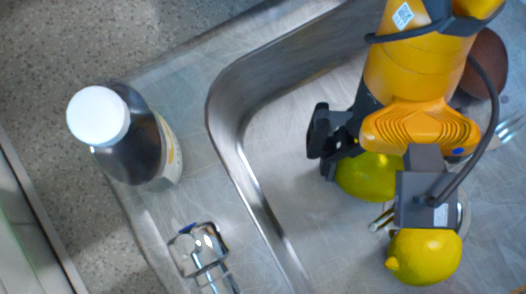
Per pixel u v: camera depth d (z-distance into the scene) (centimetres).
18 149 65.4
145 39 66.2
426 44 58.1
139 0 66.5
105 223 64.9
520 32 85.4
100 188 65.2
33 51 66.1
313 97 84.6
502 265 83.3
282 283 64.4
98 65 66.0
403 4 57.4
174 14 66.4
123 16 66.4
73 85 65.8
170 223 64.7
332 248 83.3
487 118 84.6
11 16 66.3
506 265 83.3
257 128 84.3
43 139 65.4
